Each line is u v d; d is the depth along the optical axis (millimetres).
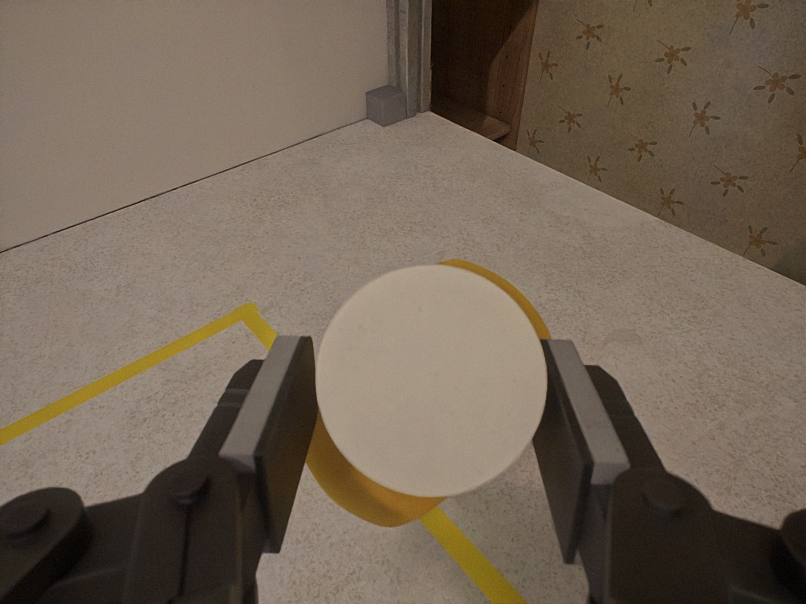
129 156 539
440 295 96
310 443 123
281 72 597
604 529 72
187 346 417
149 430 363
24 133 472
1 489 334
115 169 537
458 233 519
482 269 135
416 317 95
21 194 495
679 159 1032
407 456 90
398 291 96
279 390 92
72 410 376
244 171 613
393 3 628
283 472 90
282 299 455
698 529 65
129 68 498
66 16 448
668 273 470
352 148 649
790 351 403
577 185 578
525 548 302
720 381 384
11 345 422
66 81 472
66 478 338
